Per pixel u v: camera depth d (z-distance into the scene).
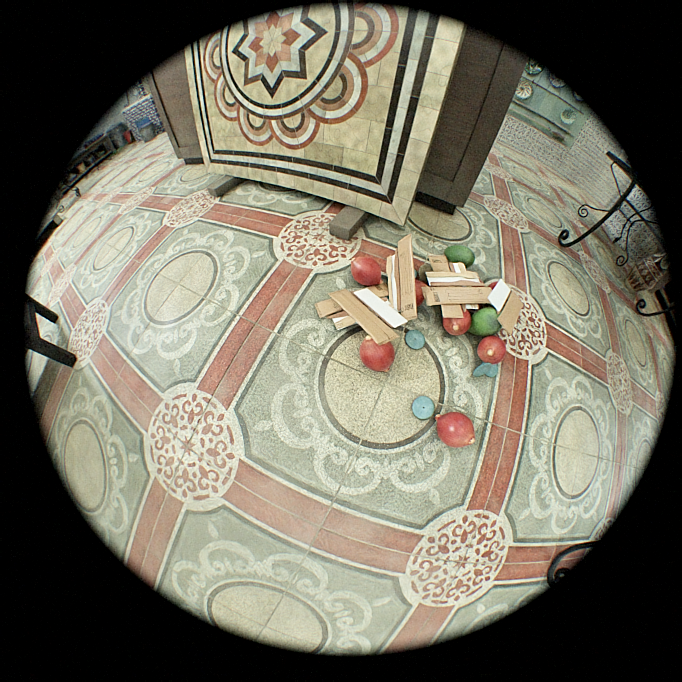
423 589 0.242
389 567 0.272
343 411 0.413
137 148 1.512
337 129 0.439
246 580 0.235
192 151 0.807
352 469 0.365
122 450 0.315
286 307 0.508
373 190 0.545
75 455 0.265
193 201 0.720
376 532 0.309
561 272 0.658
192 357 0.438
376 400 0.426
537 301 0.571
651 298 0.761
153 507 0.274
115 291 0.508
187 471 0.328
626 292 0.701
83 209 0.858
